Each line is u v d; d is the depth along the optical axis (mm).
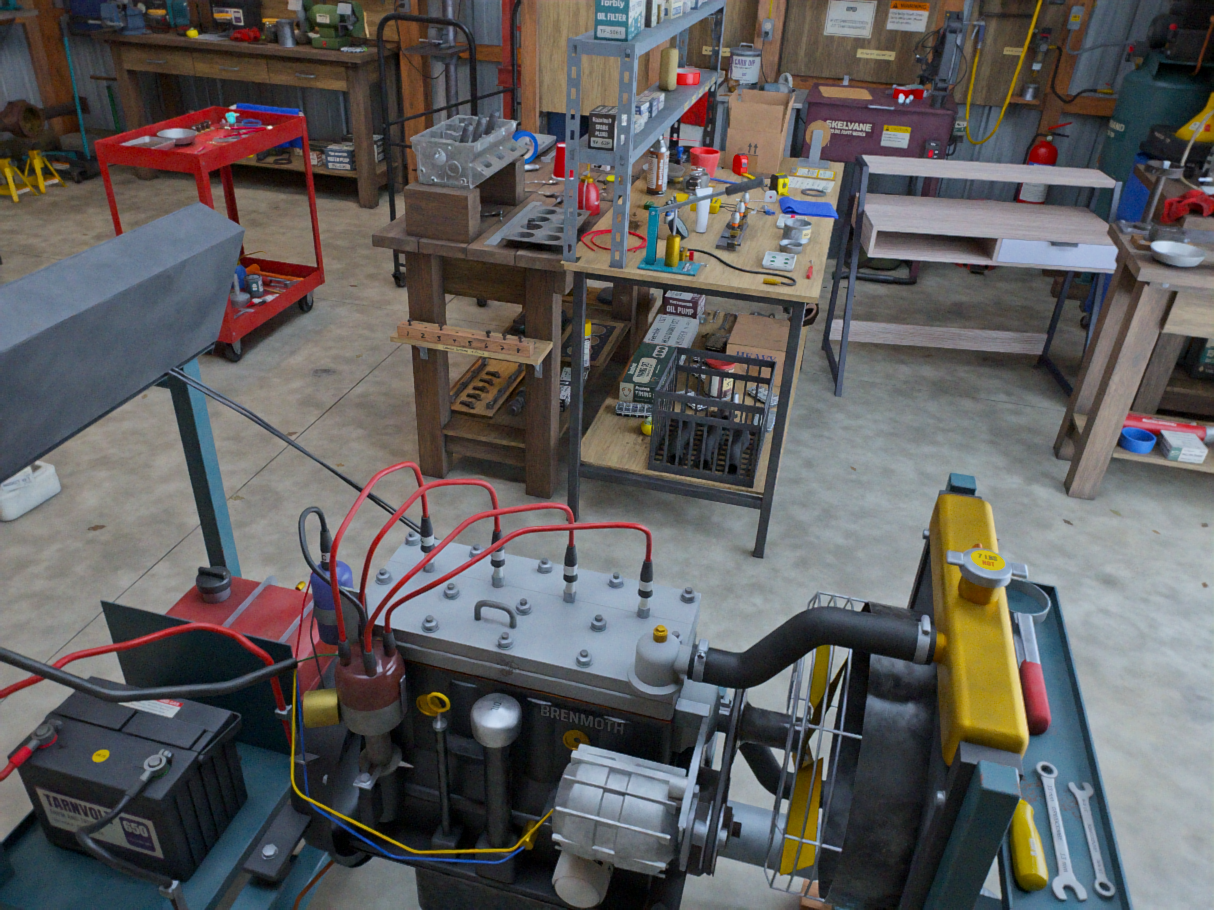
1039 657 1235
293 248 5105
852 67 5140
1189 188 3599
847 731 1407
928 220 3581
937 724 1027
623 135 2460
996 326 4566
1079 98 4939
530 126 3768
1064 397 3927
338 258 5000
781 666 1069
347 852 1452
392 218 4475
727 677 1099
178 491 3061
